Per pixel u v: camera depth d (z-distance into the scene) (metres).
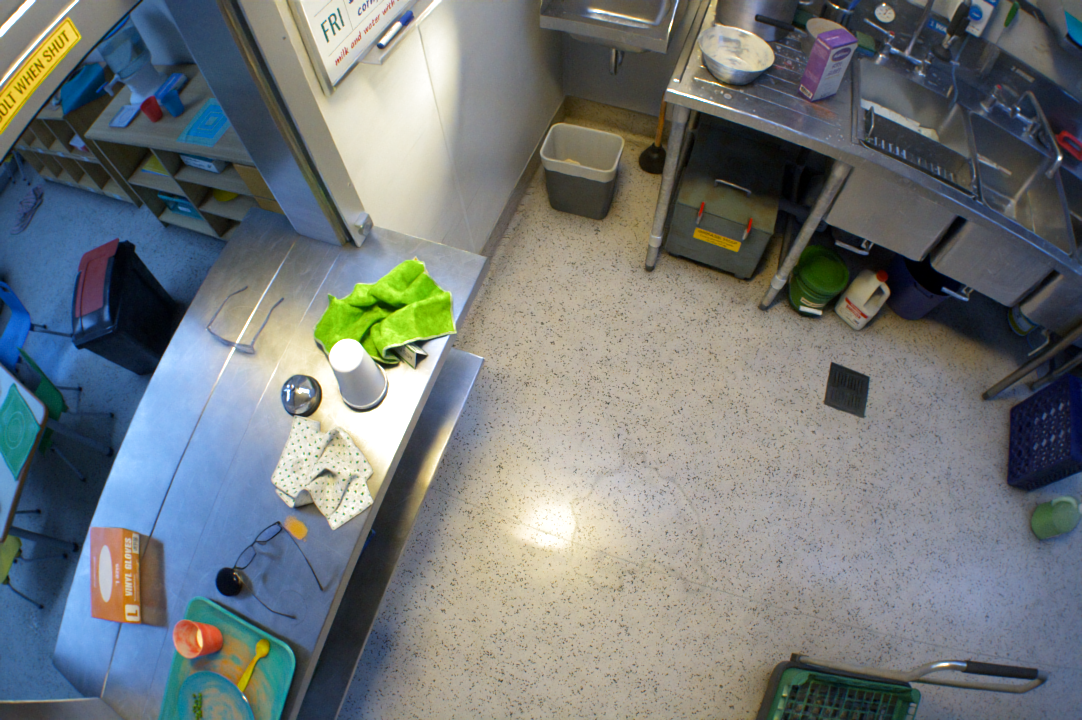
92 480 1.944
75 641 0.874
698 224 1.970
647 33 1.545
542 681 1.680
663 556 1.821
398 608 1.777
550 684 1.676
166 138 1.628
